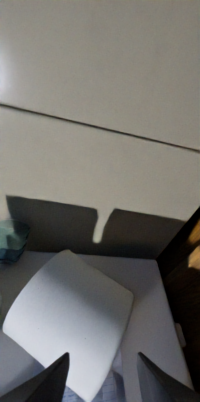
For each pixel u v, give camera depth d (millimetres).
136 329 357
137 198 399
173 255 801
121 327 219
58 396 82
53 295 229
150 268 484
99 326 215
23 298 225
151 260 509
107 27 198
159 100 255
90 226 464
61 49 209
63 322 214
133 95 249
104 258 473
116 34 202
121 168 337
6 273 381
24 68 220
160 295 428
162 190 385
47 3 183
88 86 238
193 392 58
